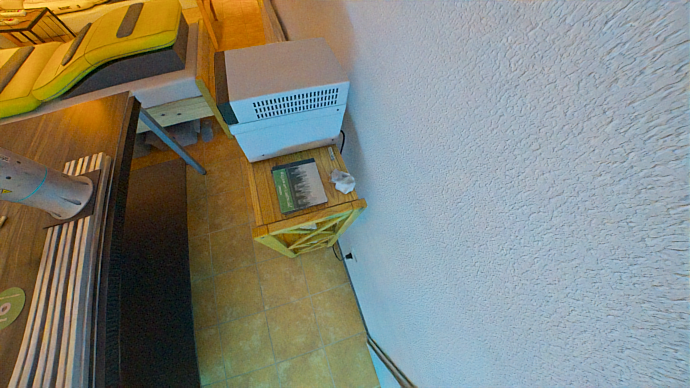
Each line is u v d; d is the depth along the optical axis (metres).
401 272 0.484
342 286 1.214
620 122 0.105
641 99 0.095
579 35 0.110
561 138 0.136
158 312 0.903
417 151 0.314
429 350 0.432
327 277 1.232
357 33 0.386
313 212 0.469
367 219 0.632
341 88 0.371
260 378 0.995
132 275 0.964
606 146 0.113
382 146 0.420
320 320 1.130
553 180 0.149
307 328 1.110
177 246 1.042
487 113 0.189
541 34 0.129
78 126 0.695
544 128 0.146
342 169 0.523
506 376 0.234
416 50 0.255
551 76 0.131
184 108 1.234
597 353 0.138
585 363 0.147
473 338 0.284
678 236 0.095
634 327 0.117
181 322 0.894
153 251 1.022
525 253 0.185
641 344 0.116
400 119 0.334
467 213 0.248
